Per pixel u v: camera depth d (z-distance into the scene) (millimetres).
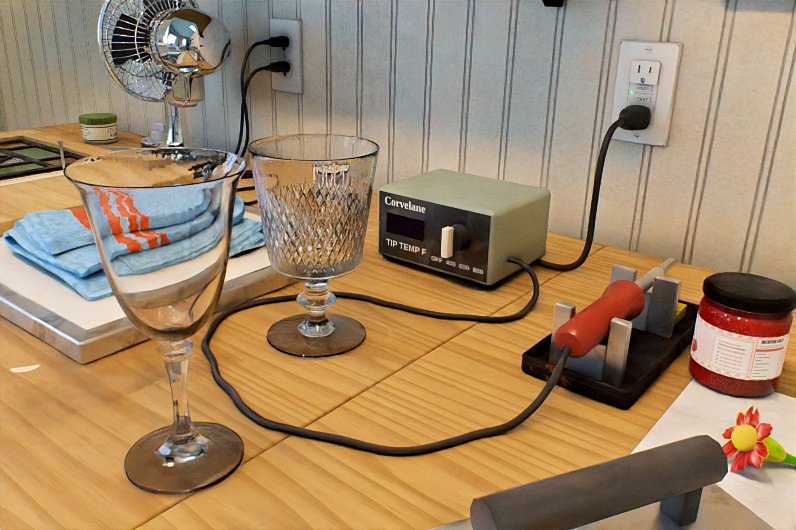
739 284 544
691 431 500
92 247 677
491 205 714
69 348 572
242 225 765
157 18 1083
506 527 324
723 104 776
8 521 402
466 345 616
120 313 608
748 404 535
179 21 1057
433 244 749
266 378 556
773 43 731
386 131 1078
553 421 510
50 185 1000
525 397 539
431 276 764
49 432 482
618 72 832
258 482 439
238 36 1227
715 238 817
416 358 594
